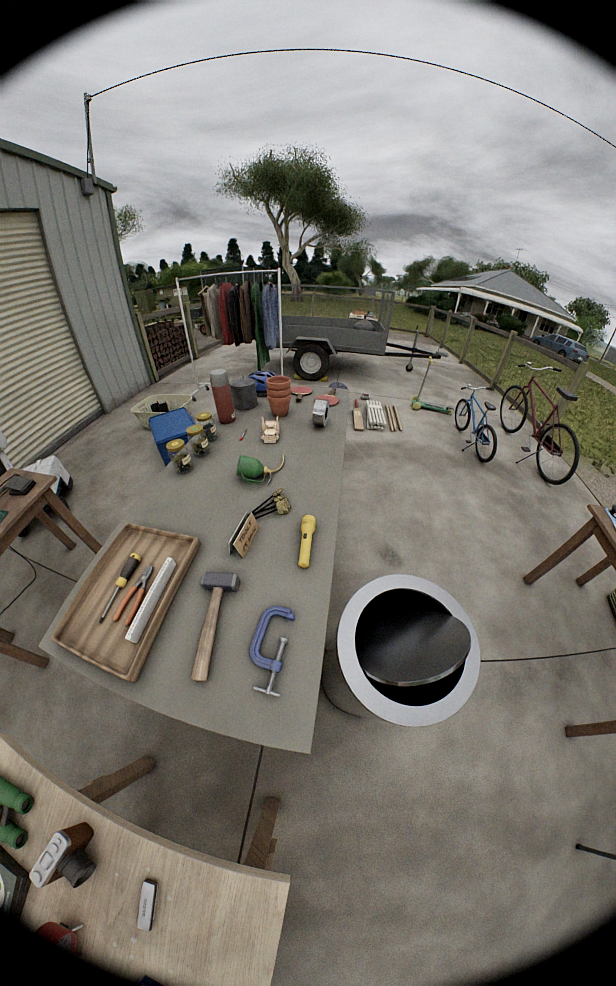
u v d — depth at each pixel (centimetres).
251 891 16.9
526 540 165.4
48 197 112.1
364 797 67.4
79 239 171.6
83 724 74.0
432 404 341.3
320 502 84.9
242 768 74.5
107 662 43.3
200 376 399.7
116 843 18.5
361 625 96.8
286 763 77.5
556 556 116.7
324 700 97.3
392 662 48.0
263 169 1129.7
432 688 61.4
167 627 52.3
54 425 228.2
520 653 107.4
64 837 13.7
